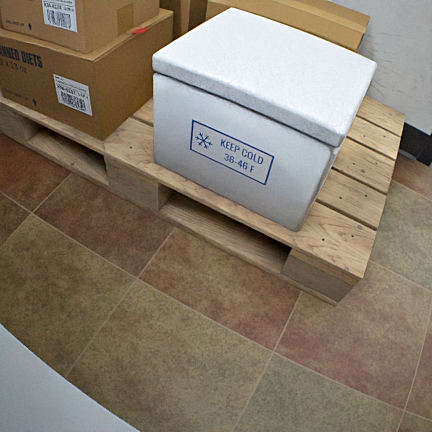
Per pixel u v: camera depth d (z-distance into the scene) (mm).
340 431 599
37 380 391
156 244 790
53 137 911
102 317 680
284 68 560
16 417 357
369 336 720
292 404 625
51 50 625
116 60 666
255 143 575
